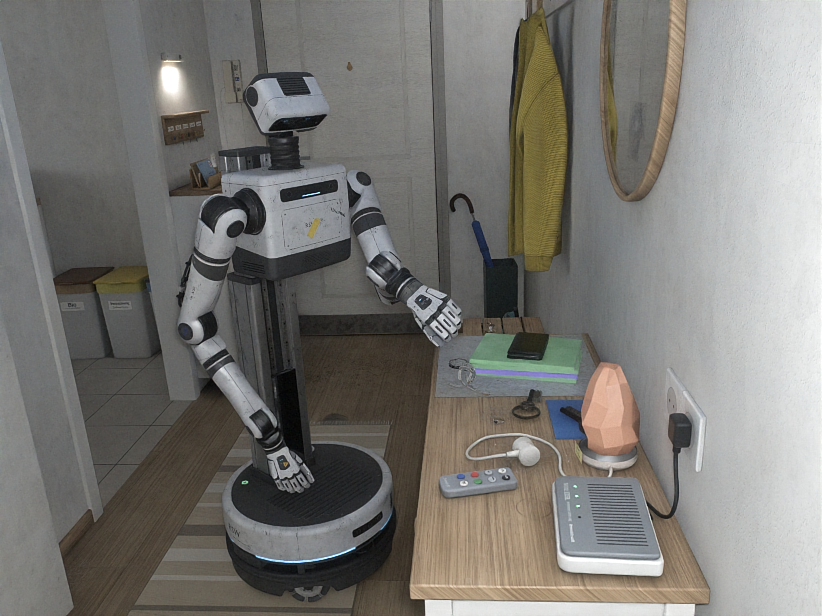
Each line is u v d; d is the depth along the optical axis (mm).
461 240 3945
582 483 1073
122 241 4102
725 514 874
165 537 2375
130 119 2992
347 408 3239
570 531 964
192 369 3367
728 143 838
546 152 2096
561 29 2242
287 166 1804
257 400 1864
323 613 1994
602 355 1662
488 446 1265
